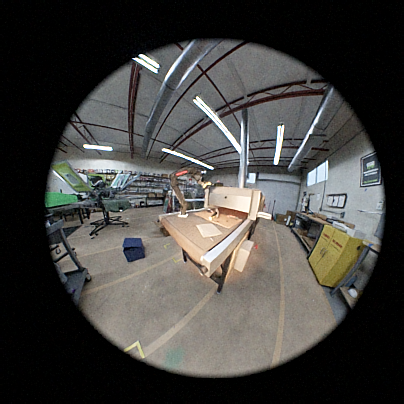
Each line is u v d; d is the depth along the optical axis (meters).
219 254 0.305
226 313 0.414
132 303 0.284
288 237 1.906
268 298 0.505
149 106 0.797
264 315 0.341
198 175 0.795
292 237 1.884
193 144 2.857
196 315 0.380
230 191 0.972
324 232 0.668
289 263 0.959
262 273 0.876
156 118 0.903
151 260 0.897
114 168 2.242
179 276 0.783
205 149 3.326
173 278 0.733
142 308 0.290
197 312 0.409
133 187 3.366
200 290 0.649
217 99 0.899
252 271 0.935
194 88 0.623
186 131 2.028
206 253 0.318
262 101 0.641
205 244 0.379
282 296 0.477
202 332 0.242
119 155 2.240
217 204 1.116
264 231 2.373
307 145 0.933
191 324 0.295
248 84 0.487
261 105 0.844
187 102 0.933
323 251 0.572
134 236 1.298
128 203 1.119
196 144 2.866
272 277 0.776
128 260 0.697
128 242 0.785
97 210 1.737
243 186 1.345
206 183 0.746
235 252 0.513
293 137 1.349
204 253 0.318
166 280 0.678
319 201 1.467
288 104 0.574
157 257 0.992
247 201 0.844
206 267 0.267
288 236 1.969
